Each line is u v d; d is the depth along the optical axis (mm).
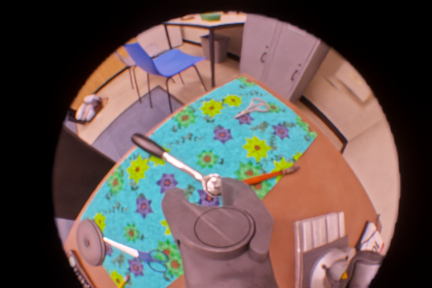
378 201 351
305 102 1219
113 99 1198
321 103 1067
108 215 235
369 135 697
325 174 283
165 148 273
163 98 1188
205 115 294
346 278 120
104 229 227
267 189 264
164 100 1181
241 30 892
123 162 262
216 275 65
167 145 274
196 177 244
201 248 70
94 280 195
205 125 288
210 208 102
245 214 94
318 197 270
